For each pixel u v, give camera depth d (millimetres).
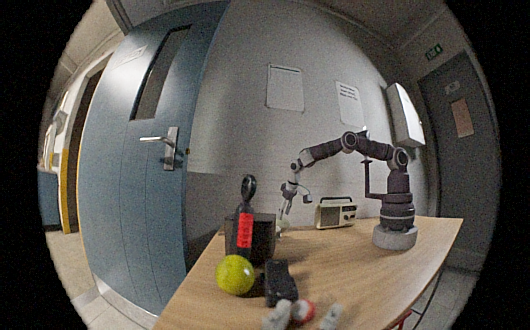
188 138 485
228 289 168
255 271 269
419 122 769
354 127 797
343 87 822
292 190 494
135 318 284
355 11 960
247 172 678
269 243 290
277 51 782
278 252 373
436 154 821
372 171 786
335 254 335
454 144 579
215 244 394
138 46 459
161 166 440
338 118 784
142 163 426
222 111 691
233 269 183
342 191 738
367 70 904
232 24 770
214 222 631
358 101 829
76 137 717
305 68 794
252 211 272
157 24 491
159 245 404
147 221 407
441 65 460
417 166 899
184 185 469
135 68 448
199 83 512
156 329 65
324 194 720
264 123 714
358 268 242
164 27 496
